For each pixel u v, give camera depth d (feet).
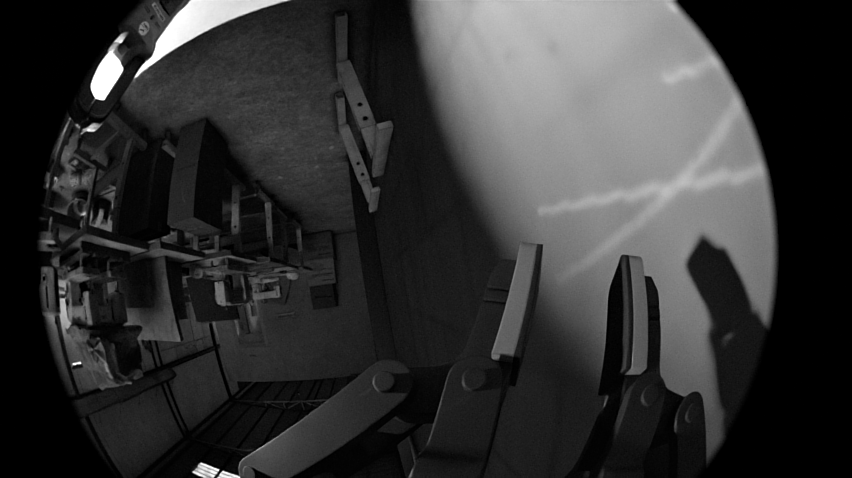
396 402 0.178
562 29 0.383
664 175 0.289
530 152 0.706
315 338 17.867
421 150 1.845
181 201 3.670
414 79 1.675
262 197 8.141
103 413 5.319
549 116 0.578
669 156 0.263
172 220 3.602
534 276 0.224
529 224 0.789
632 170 0.370
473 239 1.239
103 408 5.500
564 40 0.400
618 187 0.420
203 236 8.370
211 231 4.797
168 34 0.368
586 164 0.501
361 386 0.194
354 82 3.537
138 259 3.467
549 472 0.637
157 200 3.763
